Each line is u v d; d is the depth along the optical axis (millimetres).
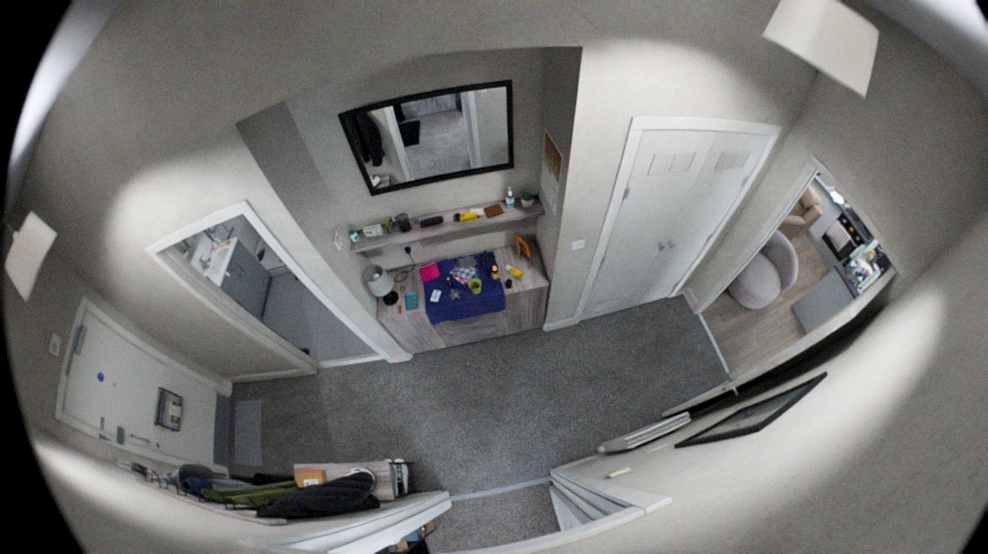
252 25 483
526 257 2312
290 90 712
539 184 1933
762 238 1870
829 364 789
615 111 1132
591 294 2467
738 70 1011
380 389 2456
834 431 276
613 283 2410
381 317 2000
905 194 678
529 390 2498
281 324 2777
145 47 267
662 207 1745
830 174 1162
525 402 2435
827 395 473
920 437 83
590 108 1100
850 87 300
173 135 572
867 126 812
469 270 2161
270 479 1529
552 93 1299
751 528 193
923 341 221
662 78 1027
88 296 606
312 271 1419
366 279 1845
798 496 191
